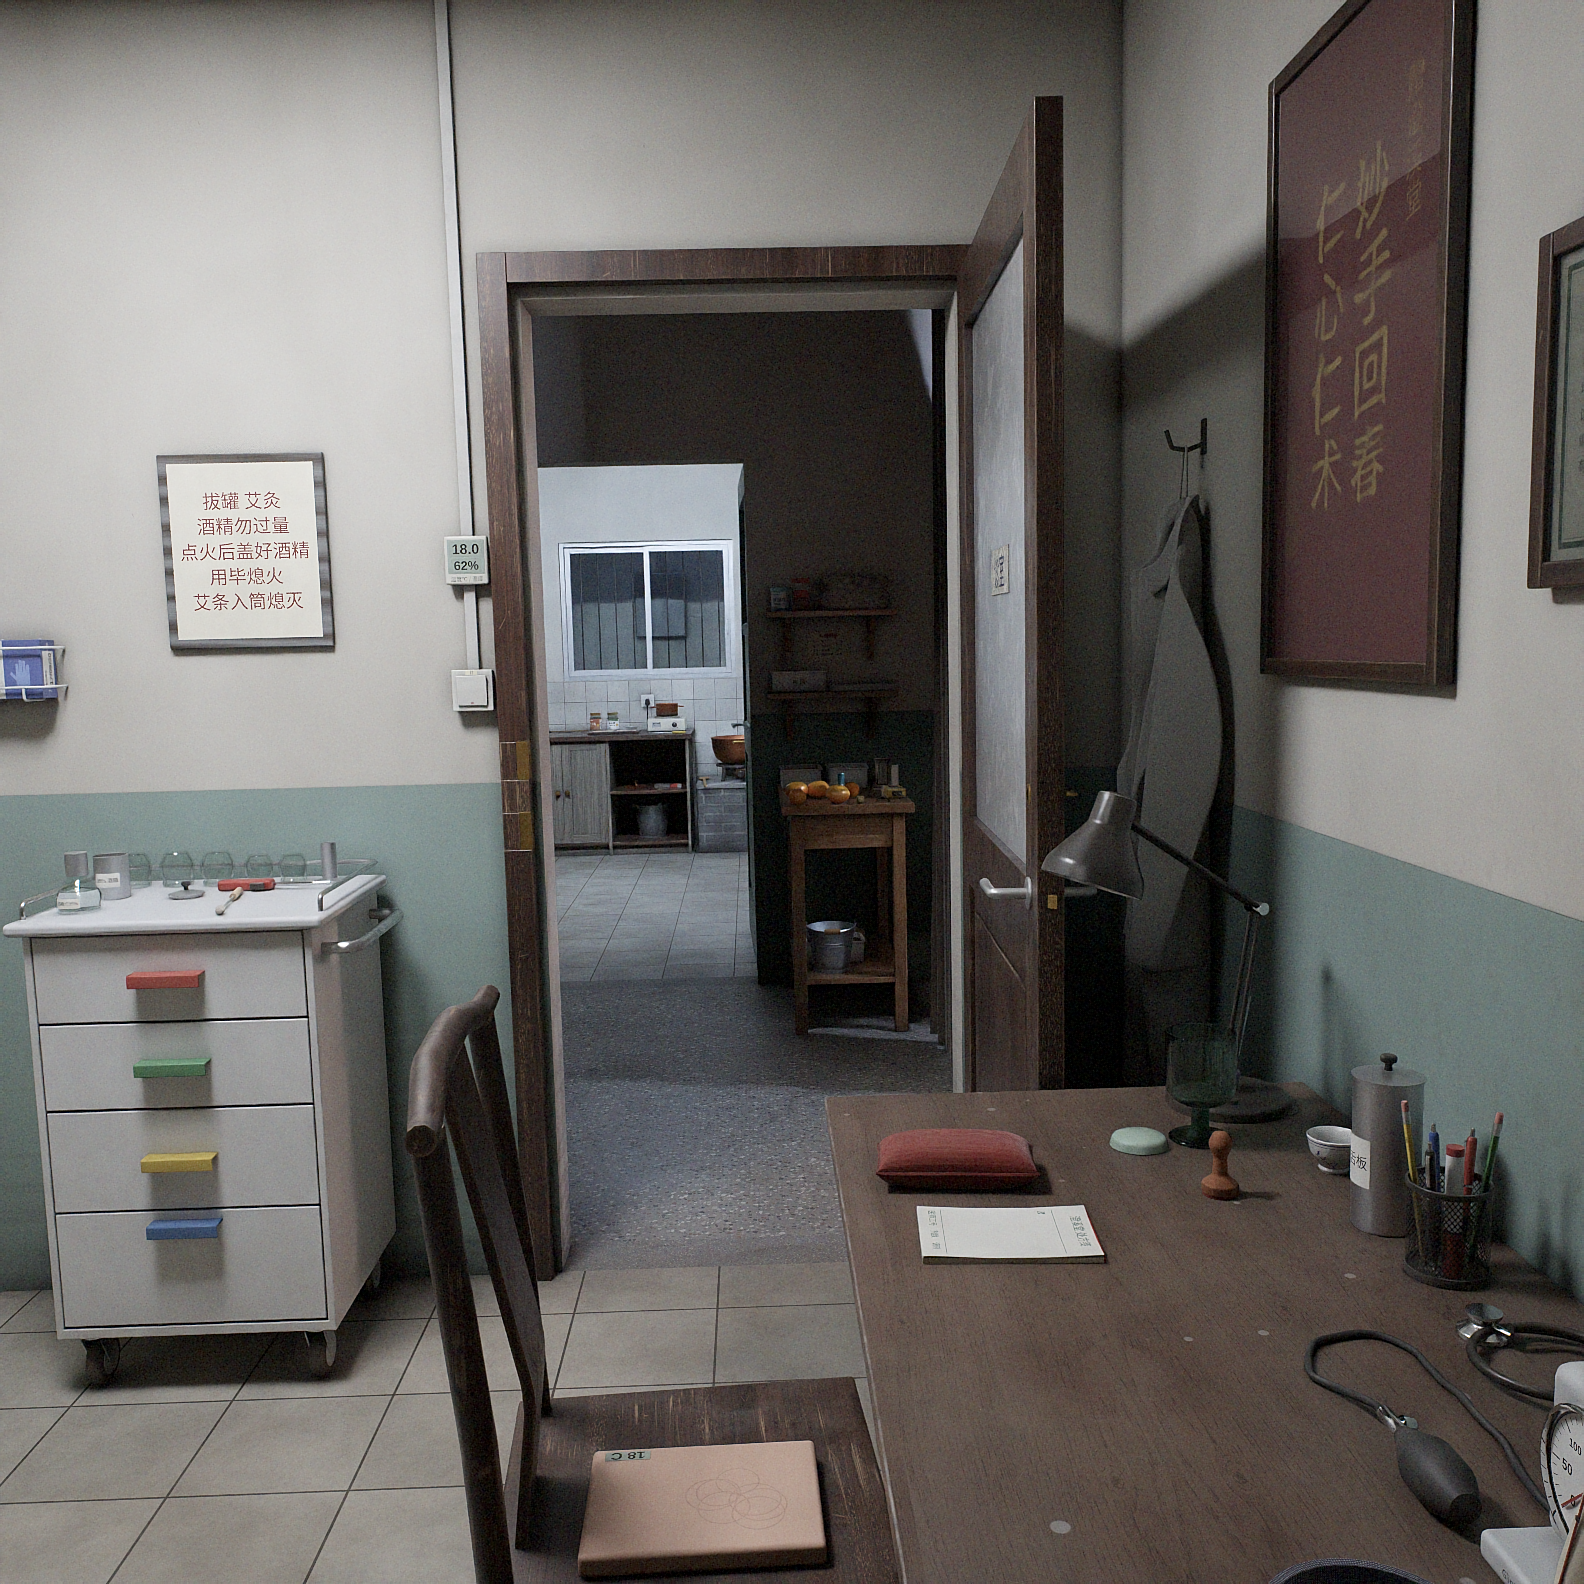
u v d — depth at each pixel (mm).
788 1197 3529
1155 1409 1195
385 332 2900
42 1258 3103
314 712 2985
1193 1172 1717
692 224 2892
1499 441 1479
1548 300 1340
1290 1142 1810
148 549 2937
